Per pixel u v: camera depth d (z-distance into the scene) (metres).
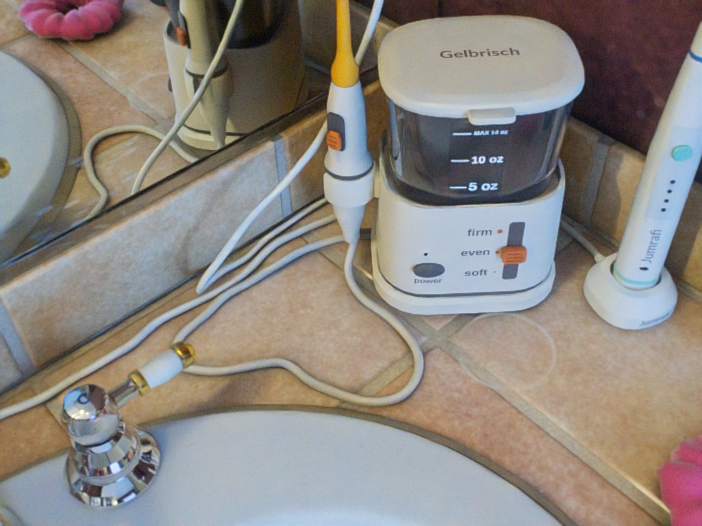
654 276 0.525
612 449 0.480
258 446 0.467
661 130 0.454
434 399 0.506
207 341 0.542
